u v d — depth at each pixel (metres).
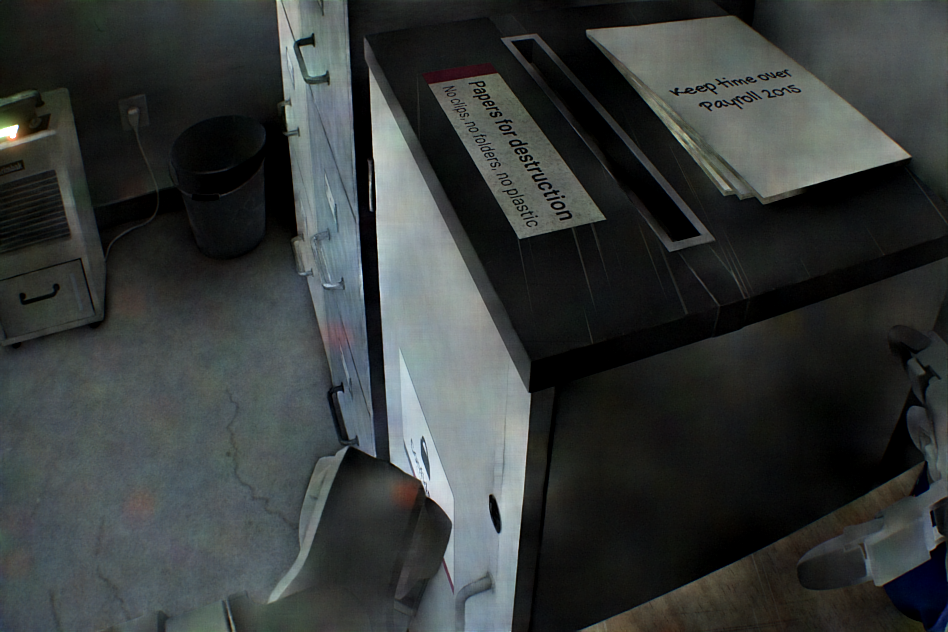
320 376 1.859
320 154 1.356
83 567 1.454
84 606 1.391
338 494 0.330
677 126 0.711
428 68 0.799
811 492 0.764
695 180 0.663
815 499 0.777
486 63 0.808
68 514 1.541
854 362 0.668
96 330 1.949
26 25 1.875
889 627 0.551
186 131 2.138
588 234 0.604
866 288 0.616
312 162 1.505
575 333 0.527
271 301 2.043
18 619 1.349
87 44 1.977
